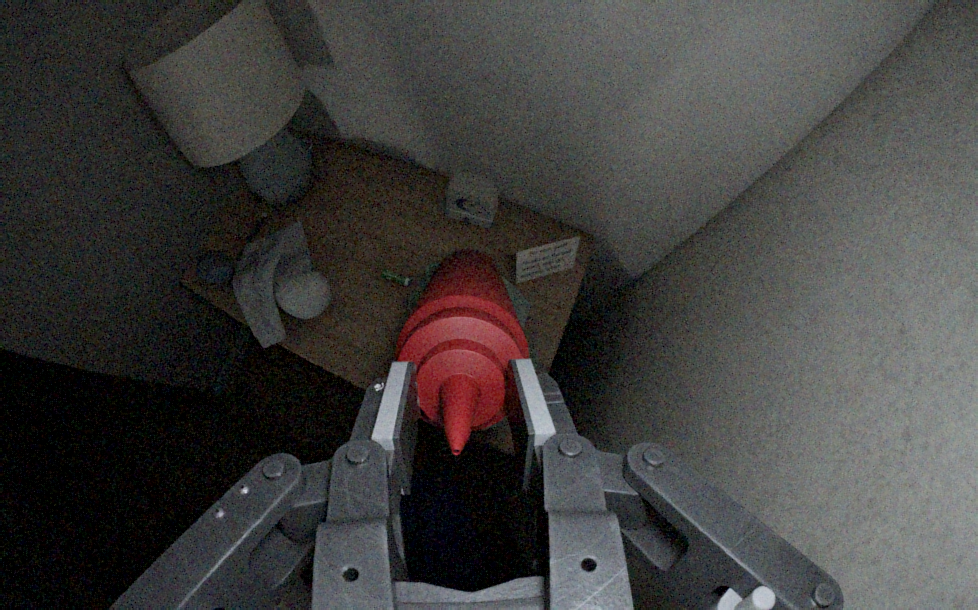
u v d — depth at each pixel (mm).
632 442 418
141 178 550
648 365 473
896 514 79
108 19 259
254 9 257
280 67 342
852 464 123
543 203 587
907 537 65
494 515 1165
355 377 512
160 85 234
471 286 151
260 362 1242
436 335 122
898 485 86
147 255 653
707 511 55
